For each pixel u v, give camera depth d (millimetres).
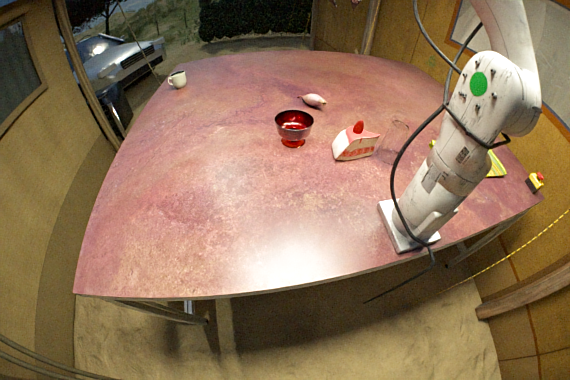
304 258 345
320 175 456
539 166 583
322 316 1022
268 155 486
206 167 457
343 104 659
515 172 557
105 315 851
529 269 659
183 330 911
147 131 548
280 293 1089
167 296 287
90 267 287
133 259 315
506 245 848
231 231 367
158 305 542
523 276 697
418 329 959
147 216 372
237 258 338
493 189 479
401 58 1520
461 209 423
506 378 582
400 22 1323
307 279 324
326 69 875
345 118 604
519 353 568
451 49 958
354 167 478
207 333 922
